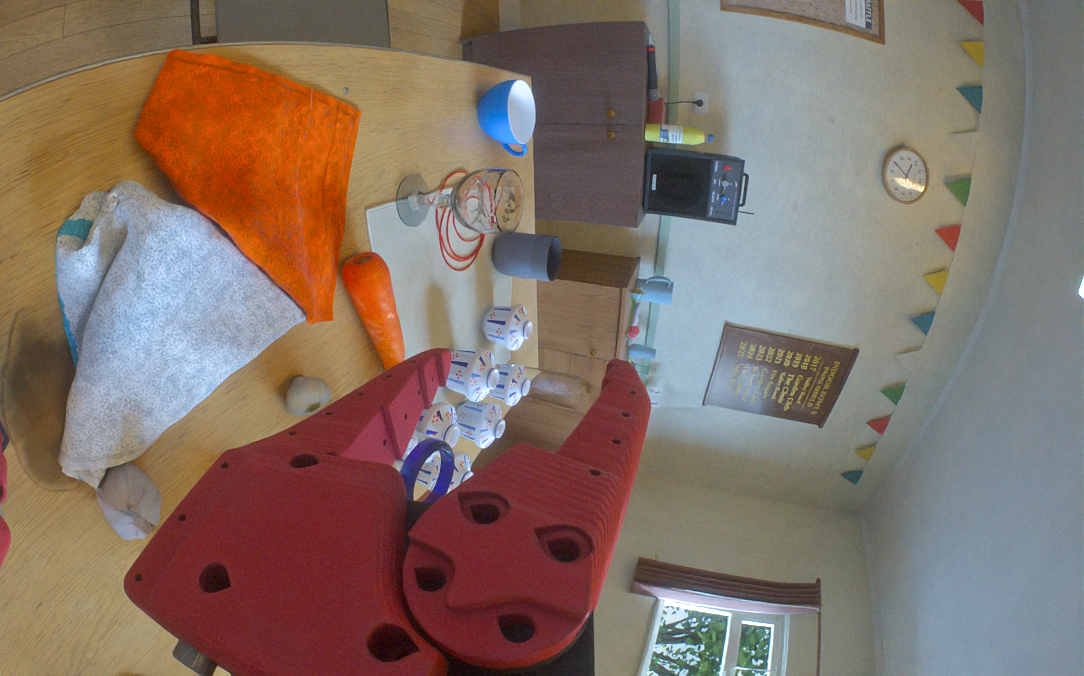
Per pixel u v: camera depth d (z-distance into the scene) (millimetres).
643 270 2149
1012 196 887
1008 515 741
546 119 1486
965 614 737
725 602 1846
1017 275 942
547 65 1356
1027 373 834
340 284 379
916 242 1363
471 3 1408
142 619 154
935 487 1454
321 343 368
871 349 1751
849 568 1902
